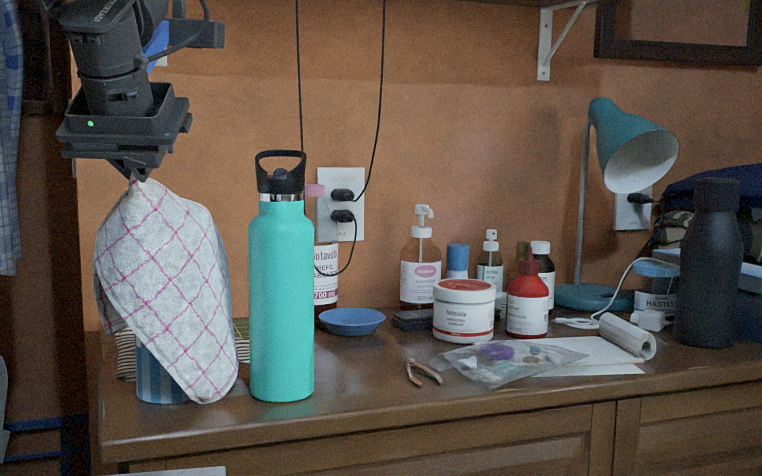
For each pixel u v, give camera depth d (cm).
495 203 136.4
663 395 100.6
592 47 137.9
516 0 125.6
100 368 96.3
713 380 100.7
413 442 88.8
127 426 78.5
